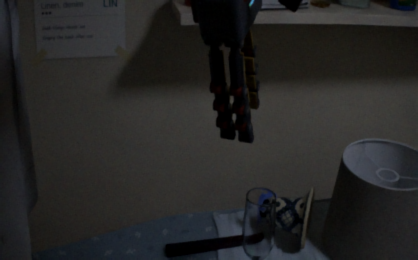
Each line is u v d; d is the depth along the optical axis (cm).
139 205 123.2
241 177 125.3
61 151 113.6
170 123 115.9
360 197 89.6
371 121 126.2
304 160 126.9
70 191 118.1
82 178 117.3
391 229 87.6
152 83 111.3
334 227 97.0
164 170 120.5
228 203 127.7
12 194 65.3
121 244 102.5
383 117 126.5
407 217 86.8
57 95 108.2
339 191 95.7
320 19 94.4
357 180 89.8
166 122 115.7
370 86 122.0
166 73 111.0
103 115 112.1
